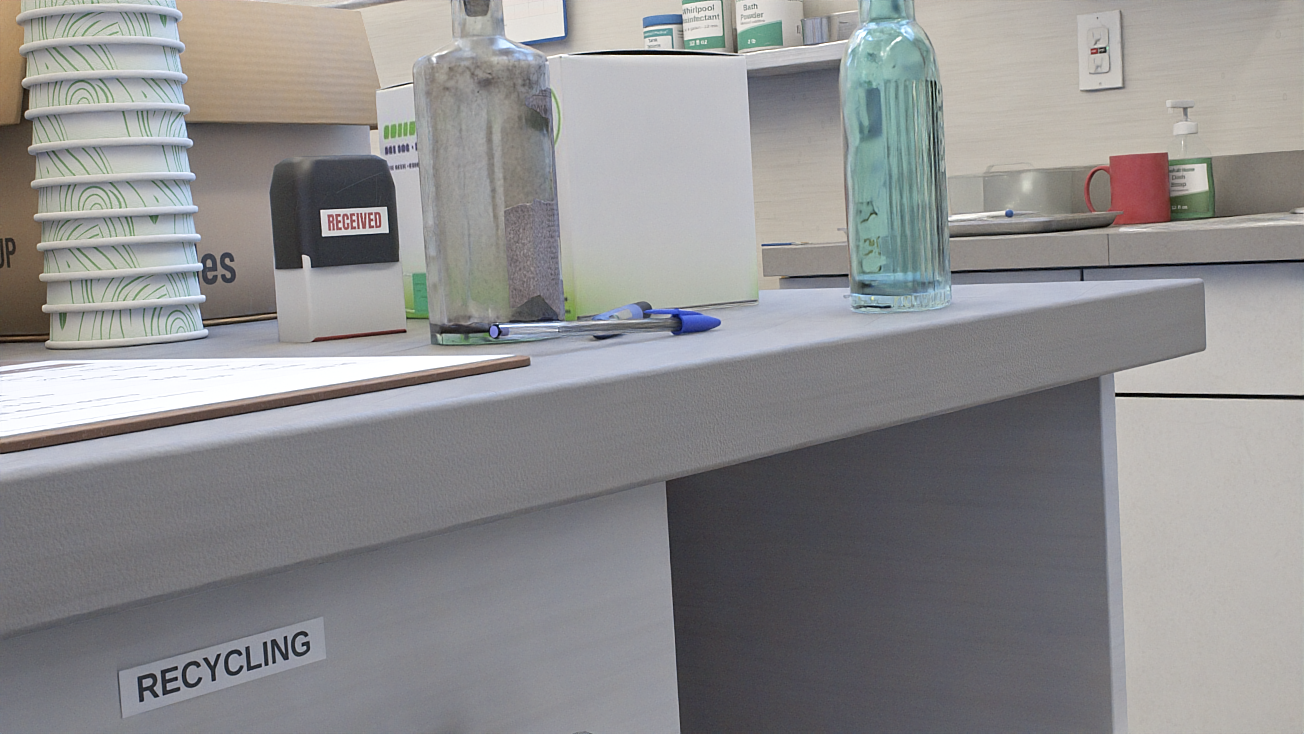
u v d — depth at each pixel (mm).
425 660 545
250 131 1084
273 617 499
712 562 1128
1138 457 2141
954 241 2228
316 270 834
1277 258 1983
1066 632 981
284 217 838
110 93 882
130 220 889
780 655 1102
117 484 425
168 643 473
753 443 624
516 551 576
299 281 836
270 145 1098
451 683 553
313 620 510
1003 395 765
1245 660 2084
